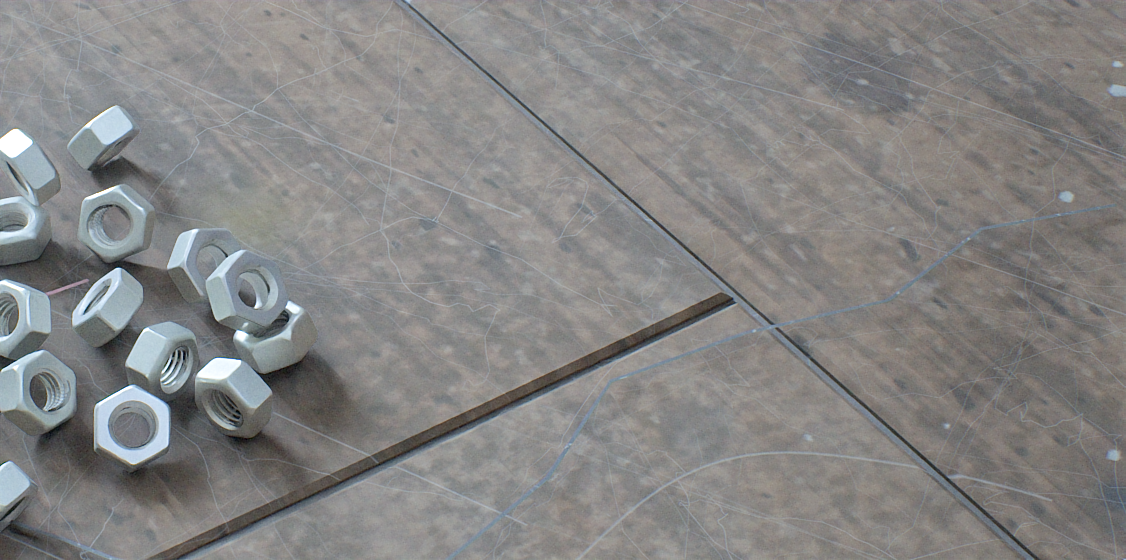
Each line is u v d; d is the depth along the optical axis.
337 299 0.571
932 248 0.570
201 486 0.535
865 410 0.540
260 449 0.541
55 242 0.589
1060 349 0.546
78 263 0.584
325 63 0.628
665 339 0.556
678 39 0.626
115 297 0.556
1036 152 0.590
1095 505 0.515
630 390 0.546
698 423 0.538
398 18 0.639
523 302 0.566
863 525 0.516
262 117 0.615
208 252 0.584
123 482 0.537
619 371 0.550
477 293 0.569
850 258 0.569
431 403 0.547
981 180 0.584
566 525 0.521
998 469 0.523
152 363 0.542
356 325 0.565
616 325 0.560
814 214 0.580
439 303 0.568
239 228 0.589
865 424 0.535
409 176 0.598
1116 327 0.549
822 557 0.511
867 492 0.522
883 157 0.592
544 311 0.564
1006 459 0.525
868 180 0.587
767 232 0.577
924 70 0.613
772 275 0.567
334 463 0.537
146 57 0.634
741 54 0.621
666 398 0.544
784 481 0.525
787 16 0.630
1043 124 0.597
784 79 0.613
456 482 0.531
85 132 0.596
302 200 0.594
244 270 0.551
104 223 0.593
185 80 0.627
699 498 0.524
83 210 0.579
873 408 0.539
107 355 0.563
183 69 0.630
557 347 0.556
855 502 0.520
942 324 0.553
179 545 0.524
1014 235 0.571
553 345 0.557
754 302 0.563
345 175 0.599
